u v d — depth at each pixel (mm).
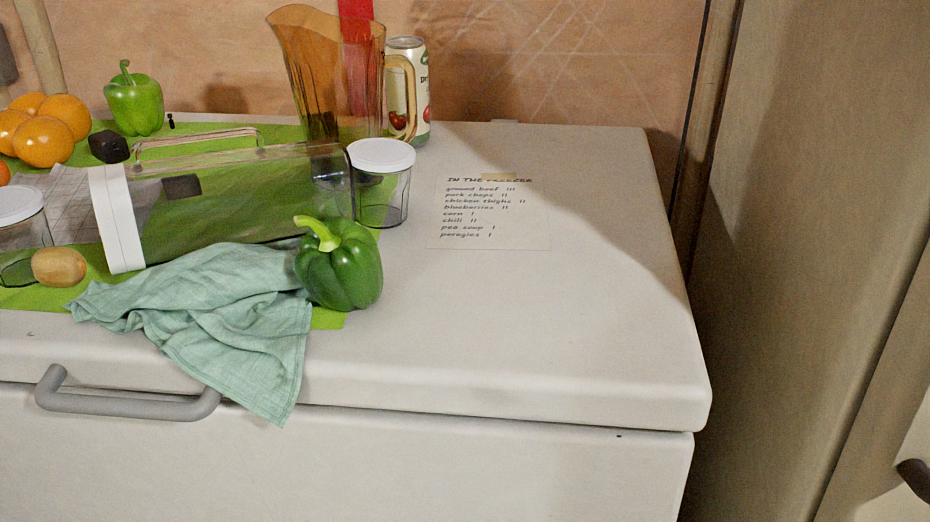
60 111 1082
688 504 1259
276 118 1215
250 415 747
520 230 897
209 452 785
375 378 689
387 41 1038
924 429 586
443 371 684
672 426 678
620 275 812
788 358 814
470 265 833
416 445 741
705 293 1217
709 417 1148
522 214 930
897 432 591
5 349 727
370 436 742
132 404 686
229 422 755
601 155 1077
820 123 756
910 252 569
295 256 779
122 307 751
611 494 749
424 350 708
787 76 866
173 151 1106
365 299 742
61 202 963
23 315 763
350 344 717
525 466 740
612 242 871
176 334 698
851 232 669
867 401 620
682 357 694
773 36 927
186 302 713
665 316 748
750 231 982
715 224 1174
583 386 669
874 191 628
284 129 1173
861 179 654
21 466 839
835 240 704
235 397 700
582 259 841
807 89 799
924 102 553
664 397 661
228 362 701
